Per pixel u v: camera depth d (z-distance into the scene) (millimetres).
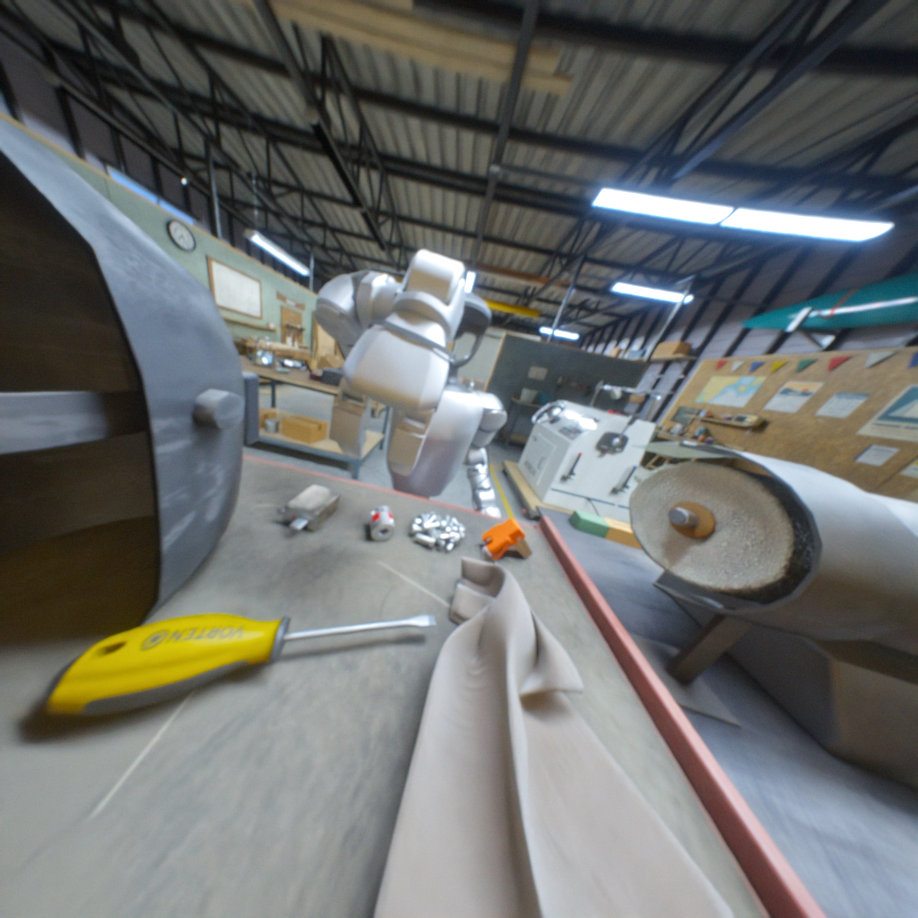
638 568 436
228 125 4144
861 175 2410
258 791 127
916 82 2154
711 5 1874
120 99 4536
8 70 3730
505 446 3959
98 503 241
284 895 110
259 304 4461
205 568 218
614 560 440
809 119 2428
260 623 166
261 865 114
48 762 127
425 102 2991
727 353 4270
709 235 4029
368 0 1732
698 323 4981
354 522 310
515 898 113
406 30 1780
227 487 192
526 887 112
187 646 144
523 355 4008
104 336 215
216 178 5623
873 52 1988
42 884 107
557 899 115
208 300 154
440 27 1733
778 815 205
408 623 191
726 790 156
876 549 190
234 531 260
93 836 115
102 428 116
